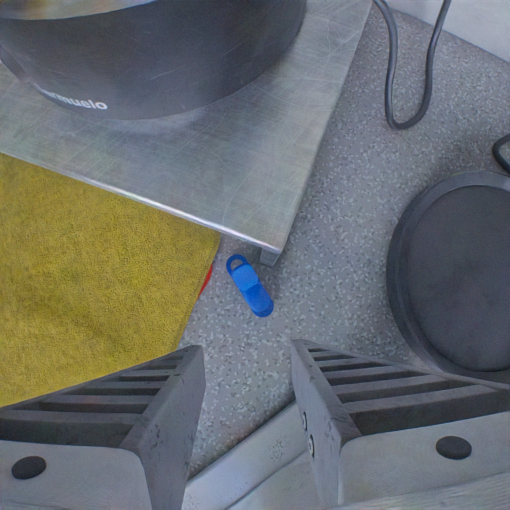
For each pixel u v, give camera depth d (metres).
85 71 0.158
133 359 0.263
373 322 0.280
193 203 0.211
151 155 0.214
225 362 0.273
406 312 0.260
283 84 0.223
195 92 0.194
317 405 0.062
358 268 0.285
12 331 0.261
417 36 0.318
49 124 0.215
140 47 0.147
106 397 0.064
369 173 0.296
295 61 0.226
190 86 0.187
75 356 0.261
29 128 0.214
